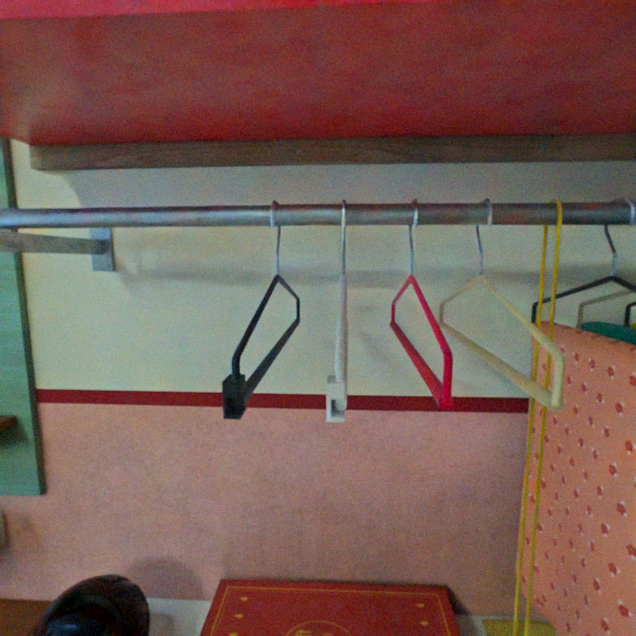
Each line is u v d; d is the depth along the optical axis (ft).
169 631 2.572
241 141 2.293
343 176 2.349
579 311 2.193
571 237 2.316
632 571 1.384
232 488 2.679
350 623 2.362
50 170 2.452
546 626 2.592
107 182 2.441
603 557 1.499
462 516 2.605
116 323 2.566
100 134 2.182
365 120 1.980
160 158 2.336
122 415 2.654
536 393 1.061
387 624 2.355
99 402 2.651
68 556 2.835
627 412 1.391
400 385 2.507
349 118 1.953
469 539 2.625
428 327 2.444
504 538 2.608
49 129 2.098
